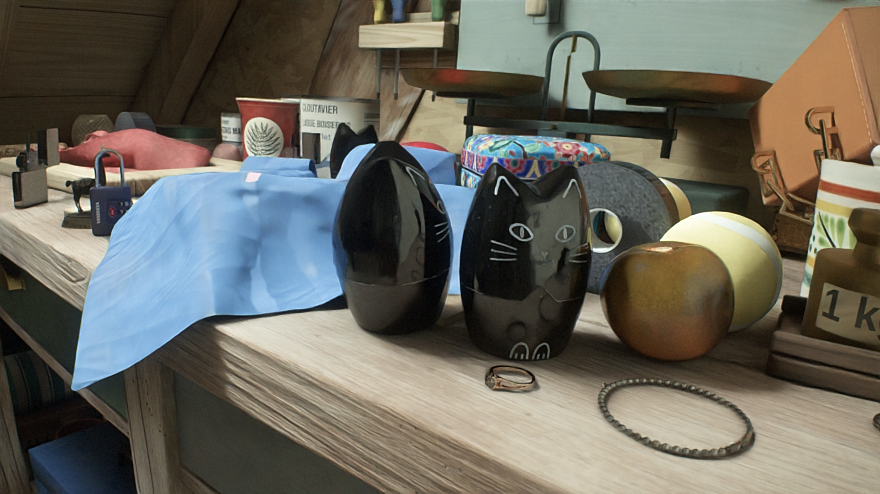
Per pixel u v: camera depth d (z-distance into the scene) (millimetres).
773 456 197
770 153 476
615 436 208
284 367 256
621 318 262
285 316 303
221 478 387
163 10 1136
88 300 335
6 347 1801
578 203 256
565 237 249
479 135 521
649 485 180
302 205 364
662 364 272
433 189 273
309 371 246
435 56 863
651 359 277
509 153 452
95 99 1221
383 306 271
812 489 176
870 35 329
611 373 259
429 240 263
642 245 281
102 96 1227
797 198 454
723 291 249
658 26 673
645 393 242
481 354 270
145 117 746
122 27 1110
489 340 264
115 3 1052
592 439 205
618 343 294
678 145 709
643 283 252
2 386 913
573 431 209
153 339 289
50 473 826
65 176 611
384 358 259
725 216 305
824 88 376
